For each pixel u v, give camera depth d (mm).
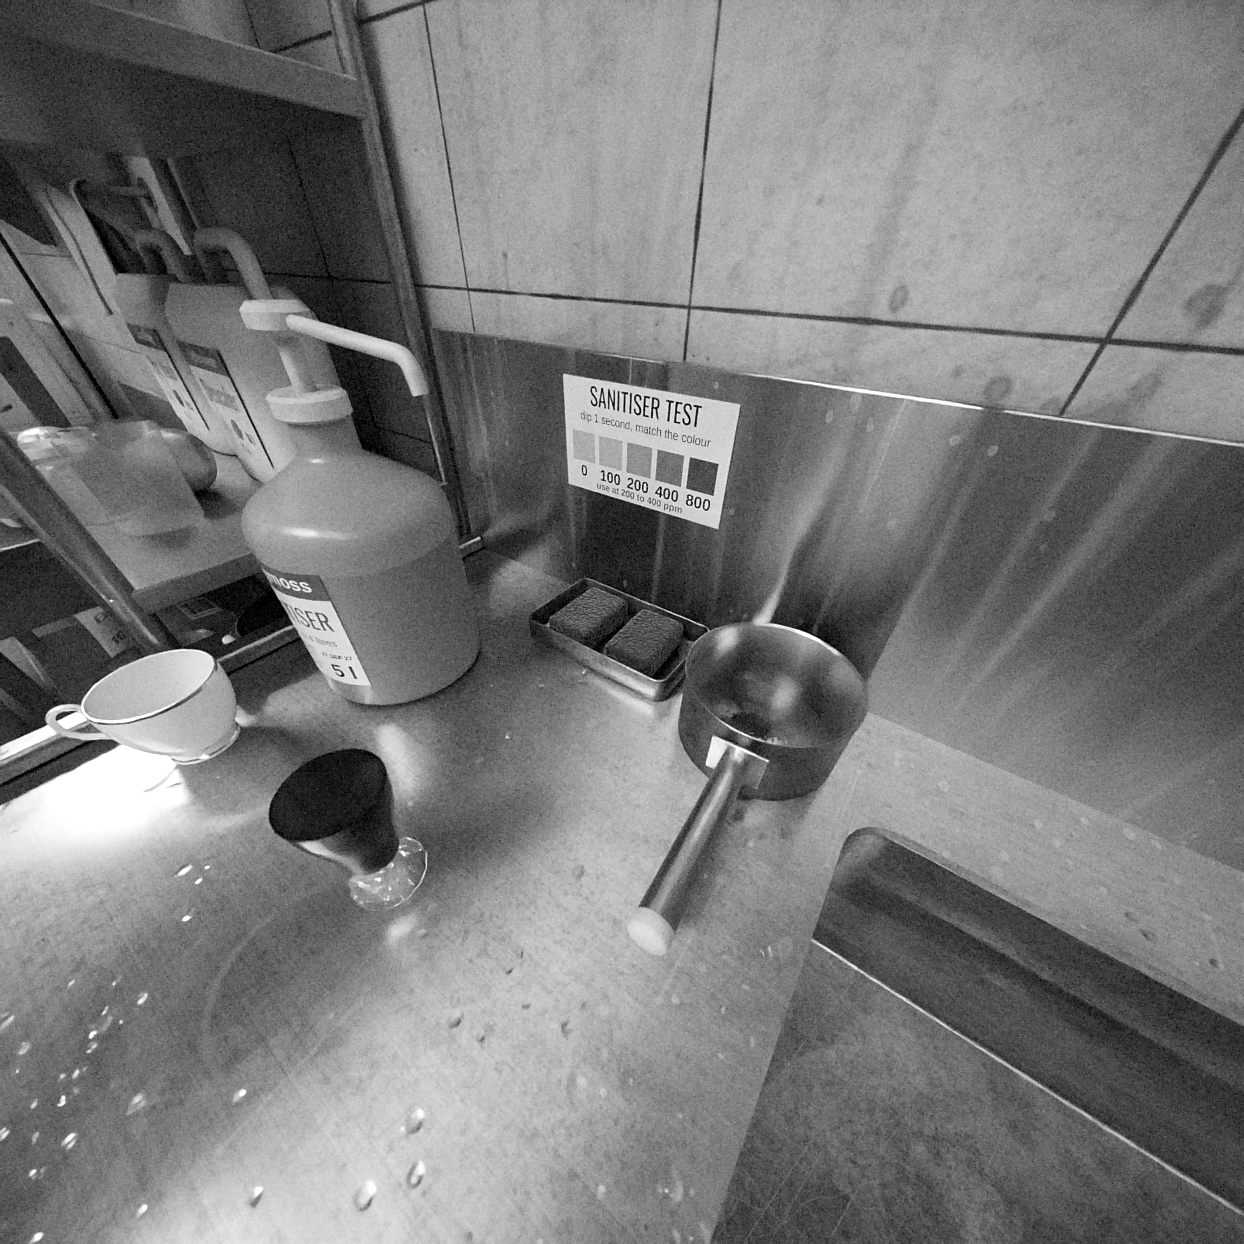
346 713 476
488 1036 282
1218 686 322
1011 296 297
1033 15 241
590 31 348
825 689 468
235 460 755
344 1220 227
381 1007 291
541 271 471
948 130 276
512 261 484
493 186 453
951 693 434
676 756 446
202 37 363
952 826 398
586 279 449
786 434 397
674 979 307
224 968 304
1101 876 368
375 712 478
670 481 485
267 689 499
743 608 521
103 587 441
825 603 460
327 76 428
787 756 365
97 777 411
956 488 348
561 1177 239
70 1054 270
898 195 302
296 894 341
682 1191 237
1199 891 361
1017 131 262
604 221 412
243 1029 281
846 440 373
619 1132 252
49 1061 268
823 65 291
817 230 334
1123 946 330
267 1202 230
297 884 346
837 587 444
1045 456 310
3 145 727
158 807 391
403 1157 243
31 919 323
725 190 352
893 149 293
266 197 646
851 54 282
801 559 450
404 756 437
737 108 324
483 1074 269
